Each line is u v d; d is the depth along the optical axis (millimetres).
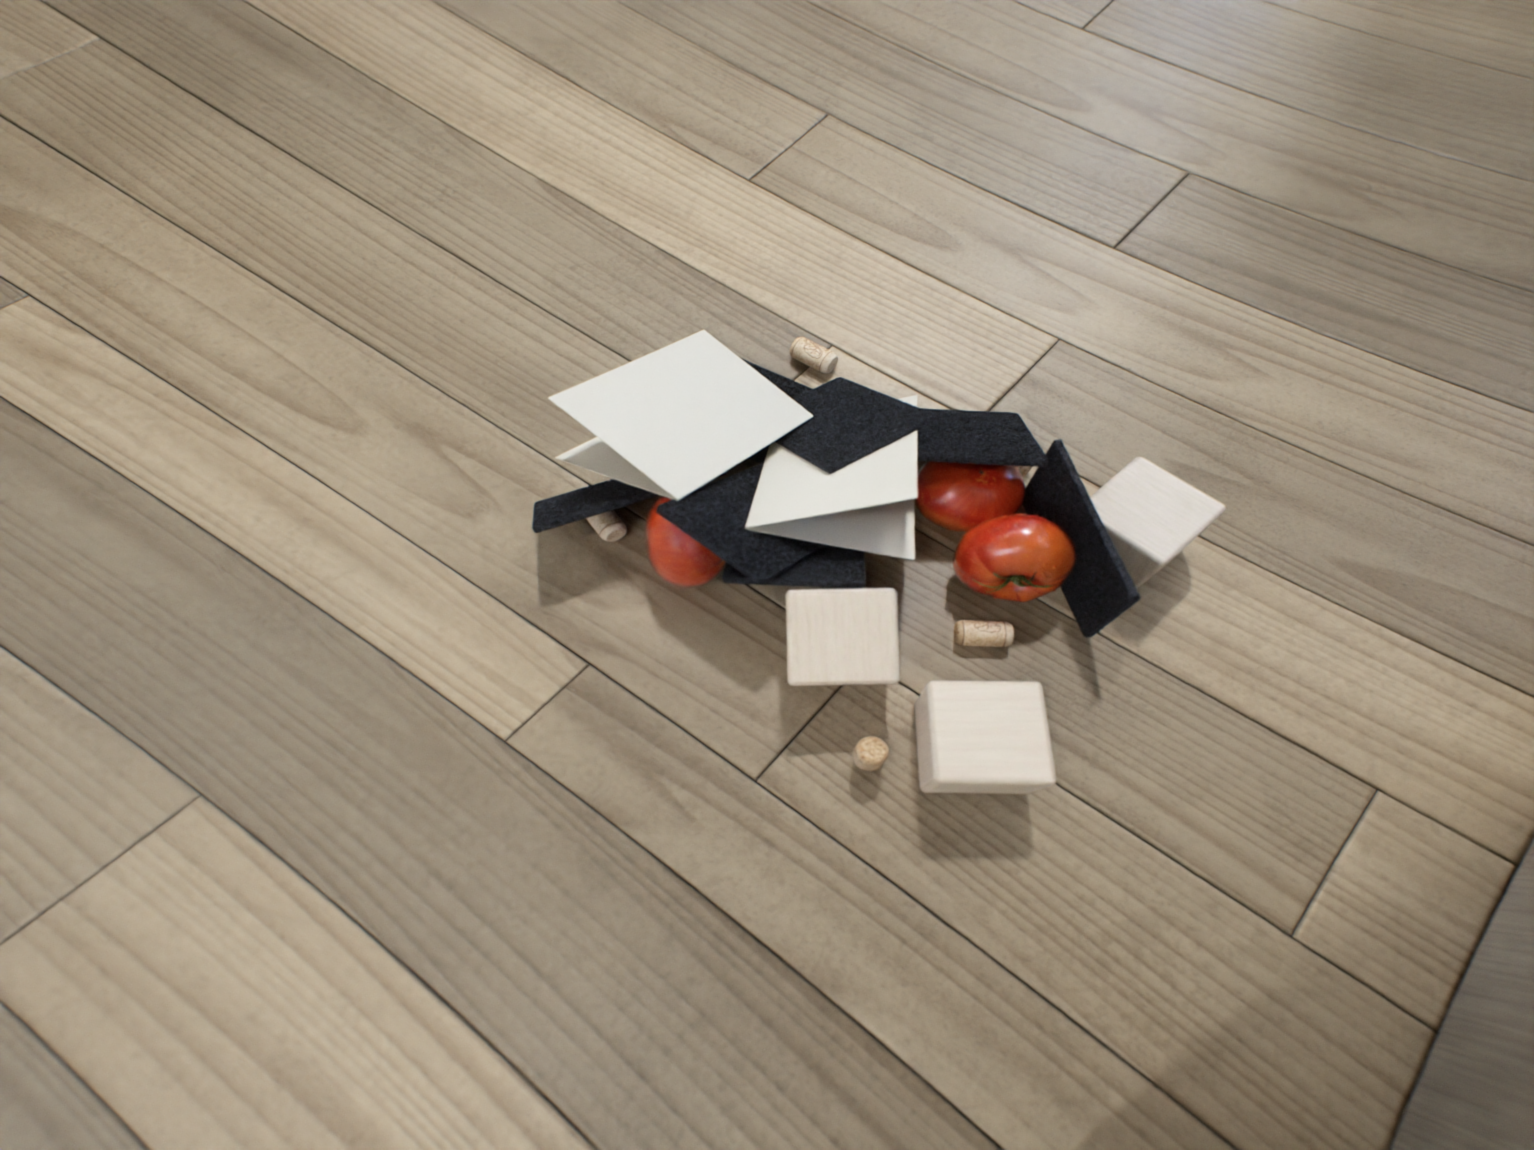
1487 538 694
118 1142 528
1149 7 984
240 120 903
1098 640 656
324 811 601
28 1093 539
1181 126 907
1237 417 749
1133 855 586
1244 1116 526
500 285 818
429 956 561
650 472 598
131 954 567
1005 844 588
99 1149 527
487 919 570
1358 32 955
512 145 899
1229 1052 539
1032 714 548
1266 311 801
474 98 927
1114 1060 536
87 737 627
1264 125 904
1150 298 810
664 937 563
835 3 995
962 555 624
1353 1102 531
